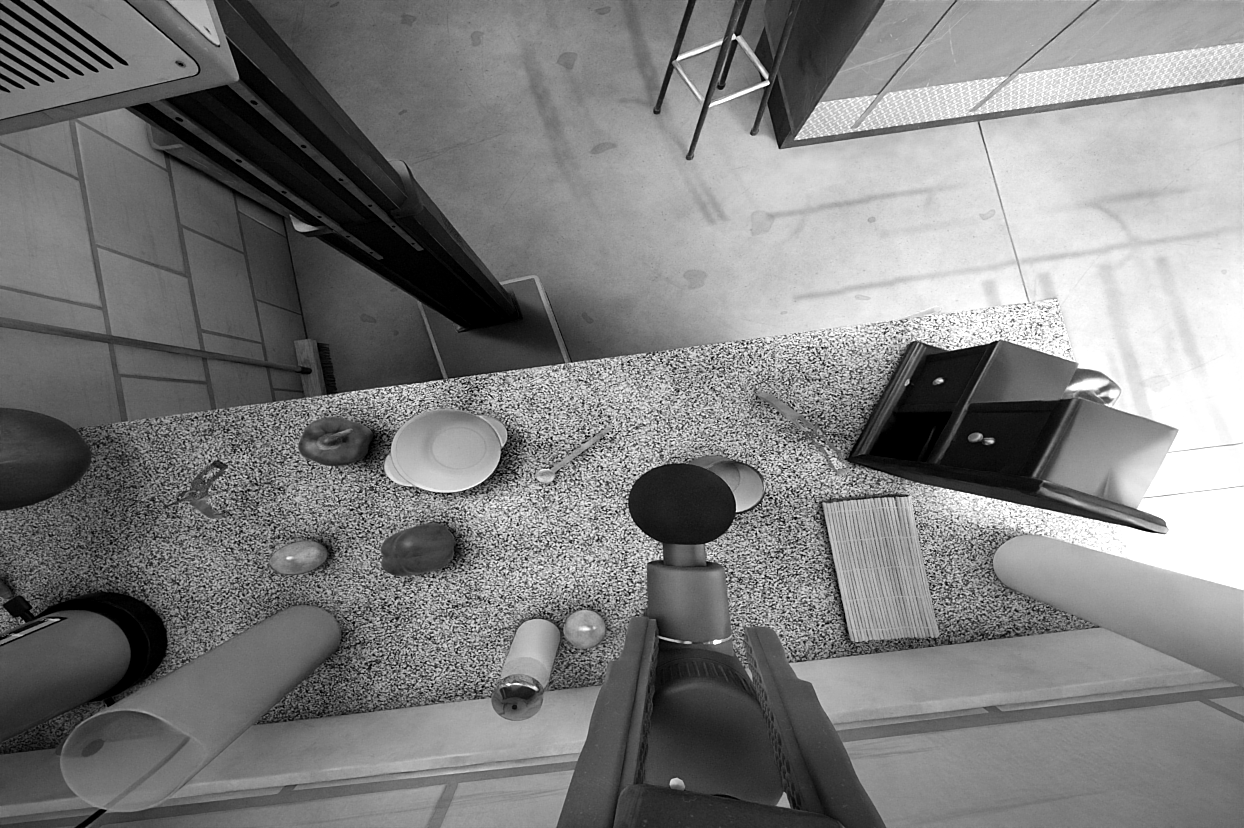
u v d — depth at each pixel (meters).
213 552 0.547
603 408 0.542
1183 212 1.418
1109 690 0.427
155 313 0.976
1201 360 1.397
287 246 1.484
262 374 1.246
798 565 0.527
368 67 1.514
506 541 0.538
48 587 0.551
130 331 0.914
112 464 0.555
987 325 0.533
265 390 1.244
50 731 0.543
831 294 1.438
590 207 1.472
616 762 0.091
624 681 0.121
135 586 0.548
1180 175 1.423
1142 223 1.420
